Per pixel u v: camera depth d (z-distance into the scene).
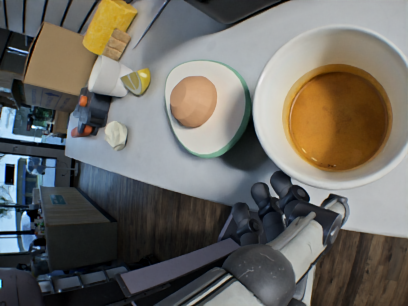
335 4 0.108
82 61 0.487
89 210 2.429
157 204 1.712
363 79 0.073
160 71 0.245
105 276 1.209
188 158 0.191
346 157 0.077
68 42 0.443
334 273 0.763
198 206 1.386
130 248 2.007
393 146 0.051
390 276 0.588
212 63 0.141
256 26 0.153
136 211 1.954
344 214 0.062
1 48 2.552
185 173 0.191
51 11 0.430
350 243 0.744
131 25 0.363
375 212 0.088
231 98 0.126
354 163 0.074
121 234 2.174
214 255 0.712
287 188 0.093
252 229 0.107
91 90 0.266
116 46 0.339
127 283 0.442
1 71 1.252
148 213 1.799
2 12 0.358
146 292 0.437
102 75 0.254
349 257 0.734
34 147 3.475
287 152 0.080
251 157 0.146
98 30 0.326
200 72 0.149
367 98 0.072
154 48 0.268
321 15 0.115
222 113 0.130
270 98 0.083
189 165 0.189
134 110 0.280
